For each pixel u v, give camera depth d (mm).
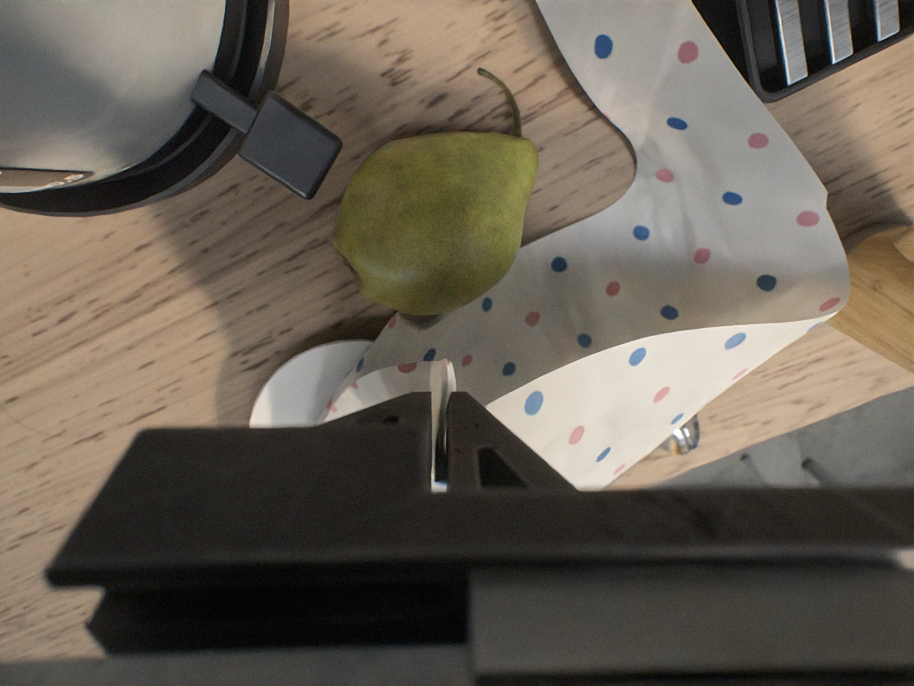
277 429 55
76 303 238
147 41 138
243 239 229
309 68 204
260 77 185
